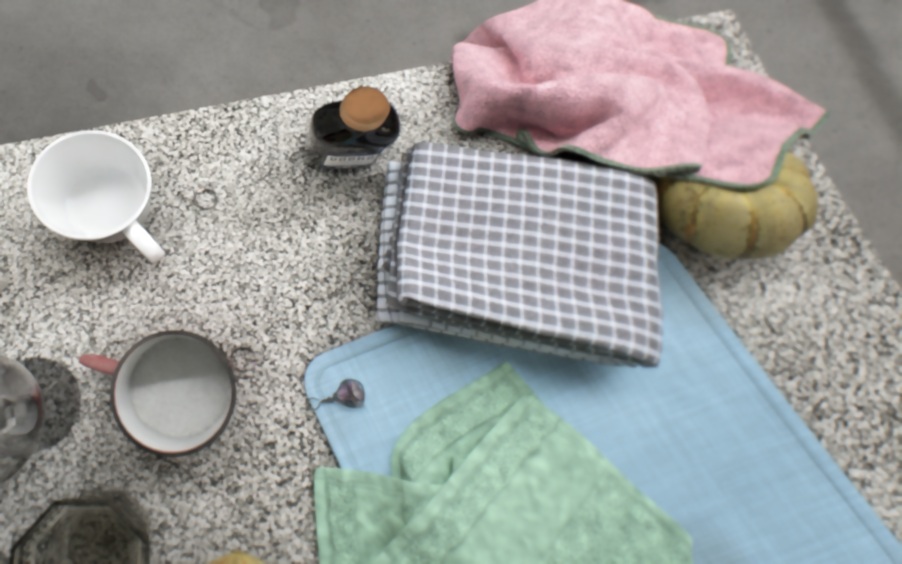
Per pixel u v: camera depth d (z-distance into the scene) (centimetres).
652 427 57.9
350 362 59.8
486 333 57.5
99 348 61.1
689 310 60.5
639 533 53.8
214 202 64.9
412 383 59.1
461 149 59.7
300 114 67.4
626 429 57.8
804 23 164.9
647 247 55.8
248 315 61.6
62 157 60.1
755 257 57.3
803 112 62.7
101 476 58.1
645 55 60.7
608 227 56.1
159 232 64.1
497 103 62.0
